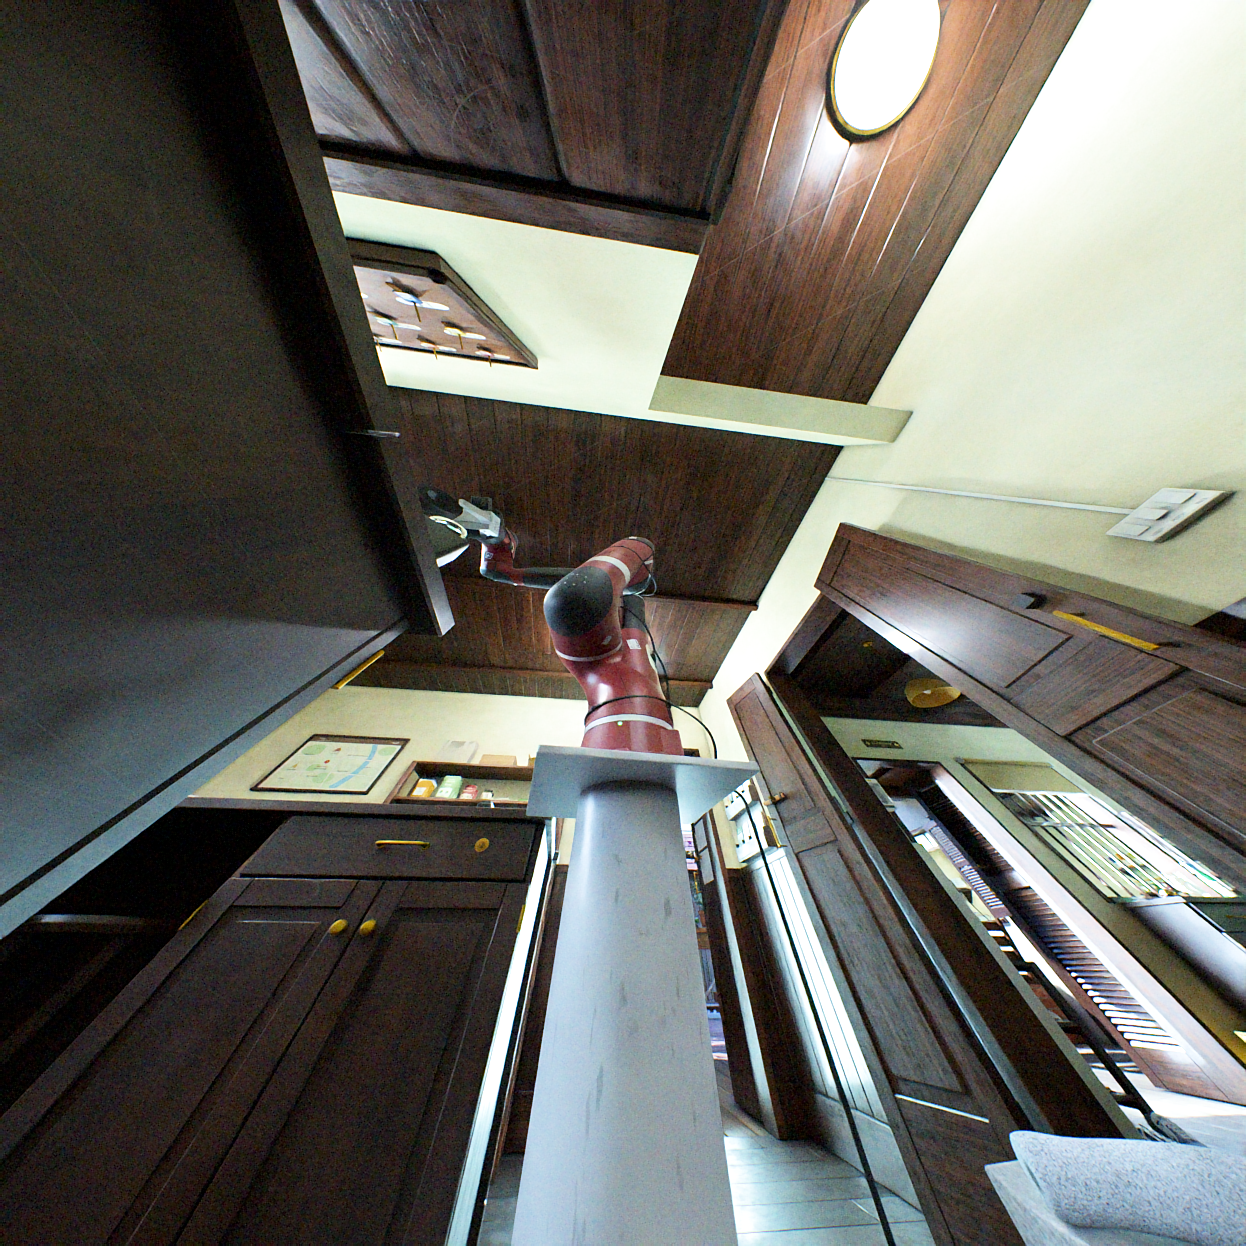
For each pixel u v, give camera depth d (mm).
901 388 1452
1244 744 508
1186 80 758
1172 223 746
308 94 204
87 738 116
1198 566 645
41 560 101
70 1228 398
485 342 638
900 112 1080
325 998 577
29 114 89
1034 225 1025
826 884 1283
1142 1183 469
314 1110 484
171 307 120
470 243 347
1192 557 653
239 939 631
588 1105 179
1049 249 976
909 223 1253
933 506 1217
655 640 2843
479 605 2567
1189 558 657
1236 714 513
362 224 337
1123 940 2049
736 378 1583
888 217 1243
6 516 94
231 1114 473
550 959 1688
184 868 1050
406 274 383
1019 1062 792
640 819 318
